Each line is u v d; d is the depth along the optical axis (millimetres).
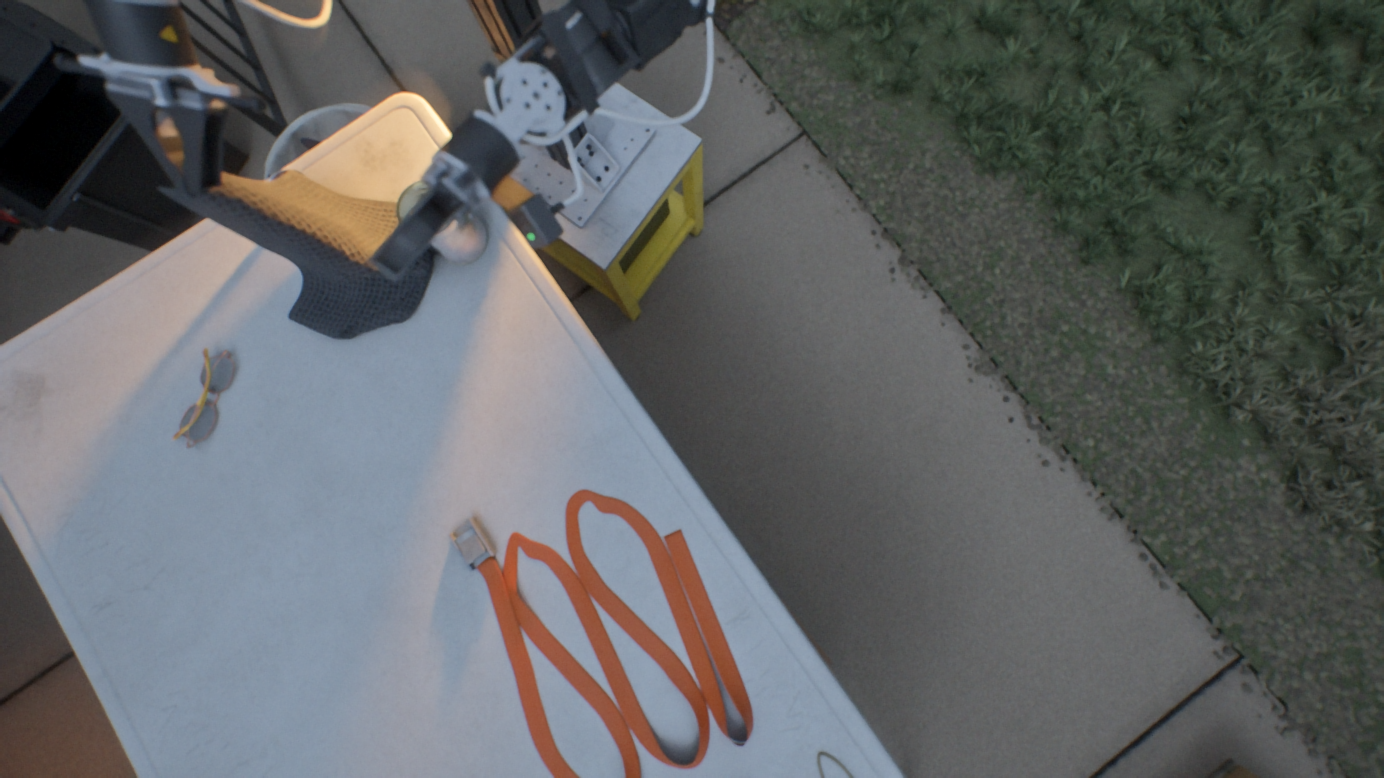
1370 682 1362
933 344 1511
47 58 1357
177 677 737
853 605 1421
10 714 1447
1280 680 1366
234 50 1510
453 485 762
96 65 508
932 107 1606
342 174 832
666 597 732
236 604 747
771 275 1552
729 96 1634
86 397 794
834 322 1528
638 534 744
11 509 775
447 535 752
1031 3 1643
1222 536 1413
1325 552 1402
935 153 1584
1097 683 1379
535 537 748
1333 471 1431
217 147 544
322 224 670
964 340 1510
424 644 733
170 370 797
